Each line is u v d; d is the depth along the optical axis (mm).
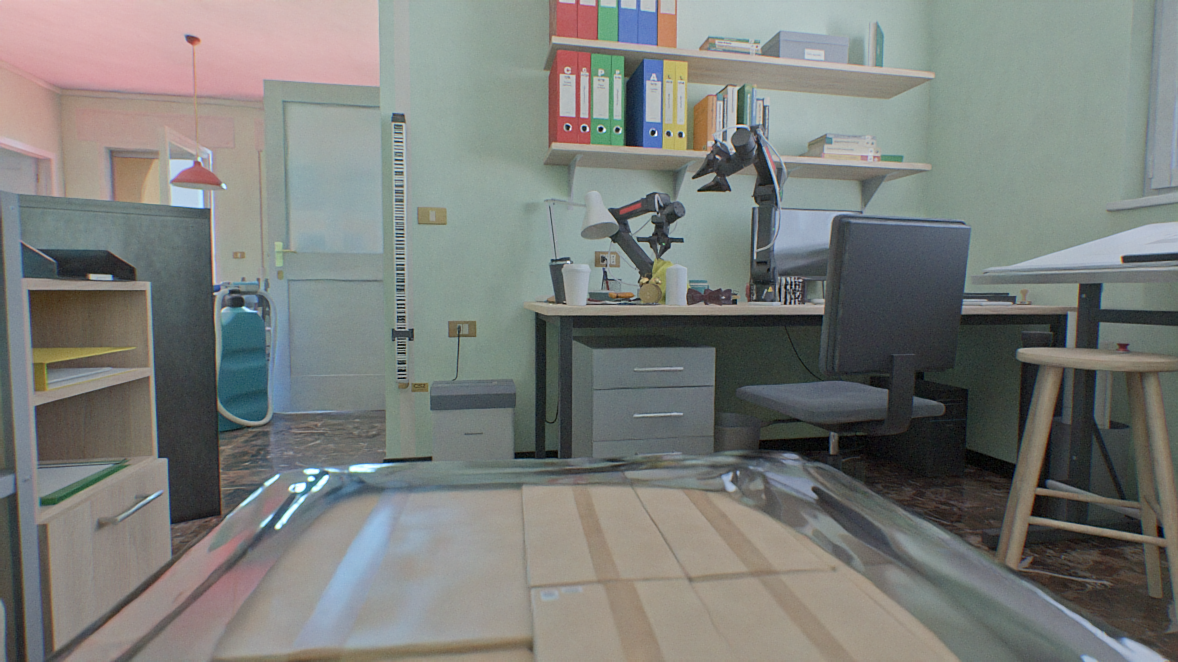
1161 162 2059
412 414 2577
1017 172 2521
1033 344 2032
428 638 498
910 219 1613
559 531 711
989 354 2665
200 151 6172
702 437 2026
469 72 2536
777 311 1940
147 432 1351
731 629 507
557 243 2559
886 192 2989
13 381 919
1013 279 1701
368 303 3875
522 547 678
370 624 518
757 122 2531
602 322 1877
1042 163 2410
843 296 1558
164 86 5996
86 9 4352
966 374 2790
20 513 931
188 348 2009
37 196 1766
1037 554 1816
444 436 2356
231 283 3374
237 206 6502
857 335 1587
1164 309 1988
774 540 694
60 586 1019
